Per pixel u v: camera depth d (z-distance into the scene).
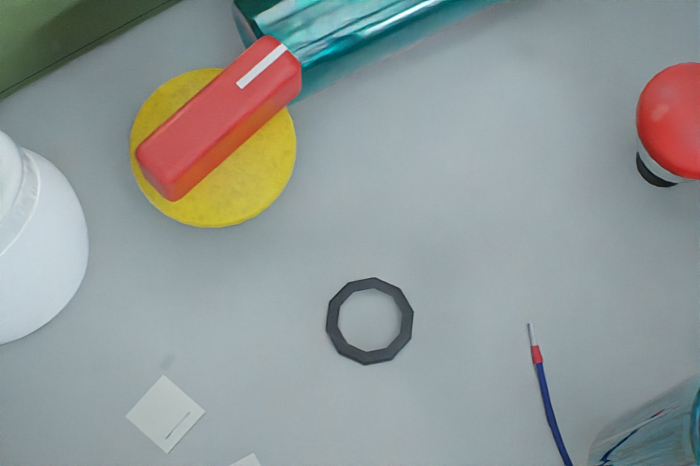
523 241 0.452
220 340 0.441
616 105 0.466
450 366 0.440
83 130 0.459
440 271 0.448
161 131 0.393
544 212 0.455
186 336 0.441
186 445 0.431
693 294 0.448
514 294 0.447
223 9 0.472
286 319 0.443
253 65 0.398
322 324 0.443
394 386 0.438
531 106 0.465
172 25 0.470
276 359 0.439
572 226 0.454
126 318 0.442
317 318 0.443
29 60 0.437
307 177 0.456
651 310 0.446
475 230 0.452
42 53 0.438
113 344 0.440
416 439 0.433
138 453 0.430
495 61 0.469
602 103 0.466
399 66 0.468
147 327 0.441
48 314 0.426
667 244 0.453
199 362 0.439
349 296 0.441
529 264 0.450
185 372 0.438
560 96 0.466
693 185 0.458
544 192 0.457
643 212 0.455
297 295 0.445
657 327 0.445
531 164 0.459
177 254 0.448
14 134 0.458
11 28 0.410
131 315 0.442
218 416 0.434
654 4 0.477
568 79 0.468
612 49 0.471
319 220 0.452
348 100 0.464
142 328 0.441
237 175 0.412
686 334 0.444
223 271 0.447
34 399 0.434
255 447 0.432
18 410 0.433
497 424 0.435
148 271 0.446
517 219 0.454
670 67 0.418
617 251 0.452
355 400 0.436
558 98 0.466
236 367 0.438
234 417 0.434
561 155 0.460
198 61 0.467
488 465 0.431
